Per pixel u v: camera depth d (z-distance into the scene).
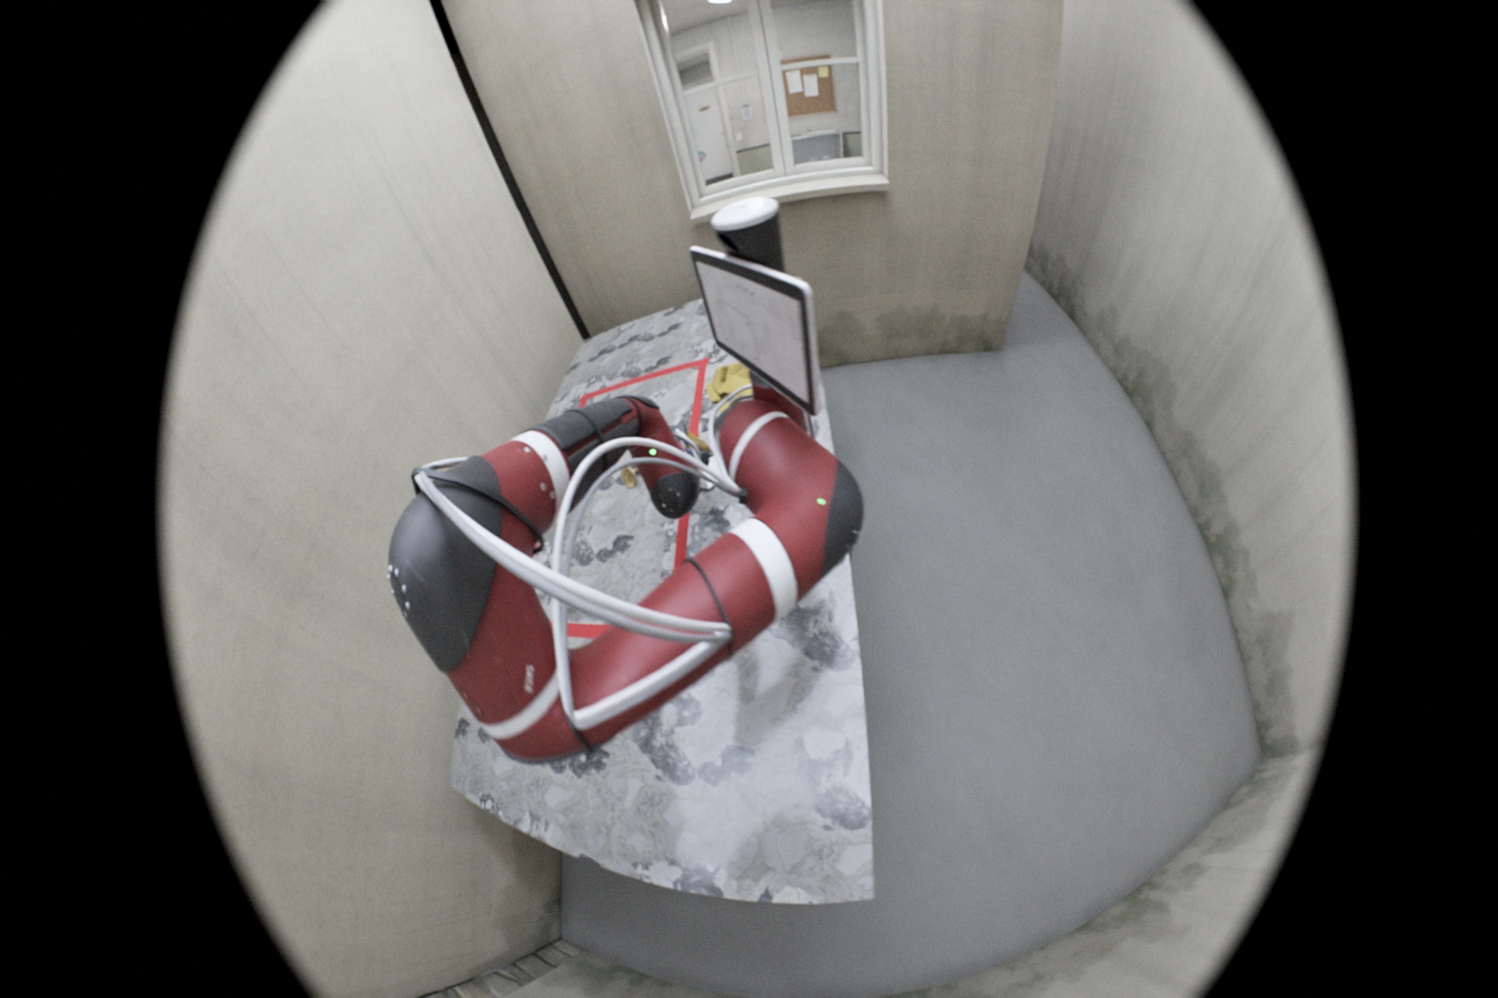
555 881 0.994
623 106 1.010
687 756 0.621
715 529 0.875
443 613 0.154
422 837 0.518
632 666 0.267
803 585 0.362
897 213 1.427
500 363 1.201
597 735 0.239
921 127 1.070
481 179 0.923
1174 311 0.963
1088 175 1.310
